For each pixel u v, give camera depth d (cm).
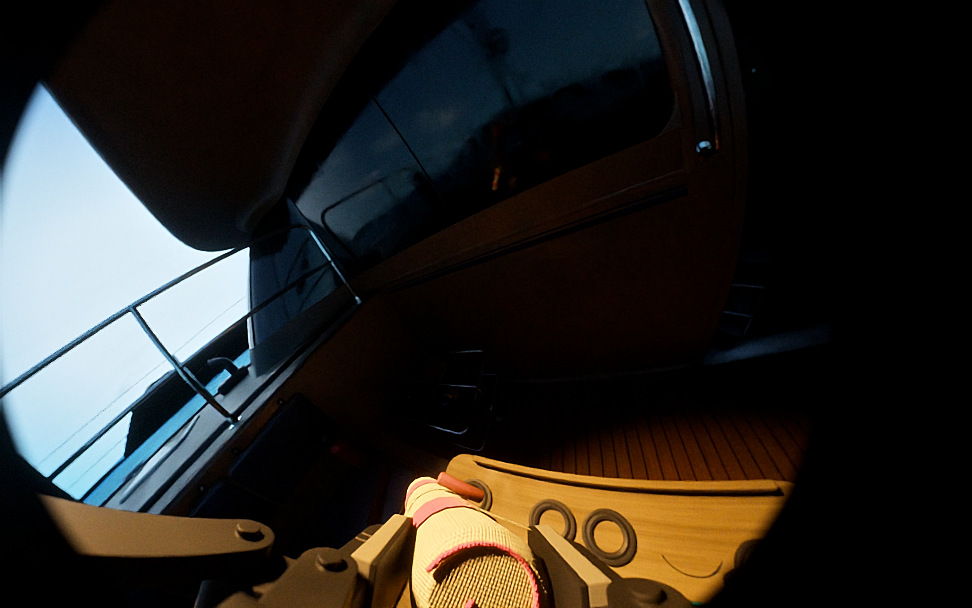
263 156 69.9
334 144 62.3
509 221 57.4
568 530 12.0
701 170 19.5
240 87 34.6
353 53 36.6
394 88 42.4
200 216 71.3
